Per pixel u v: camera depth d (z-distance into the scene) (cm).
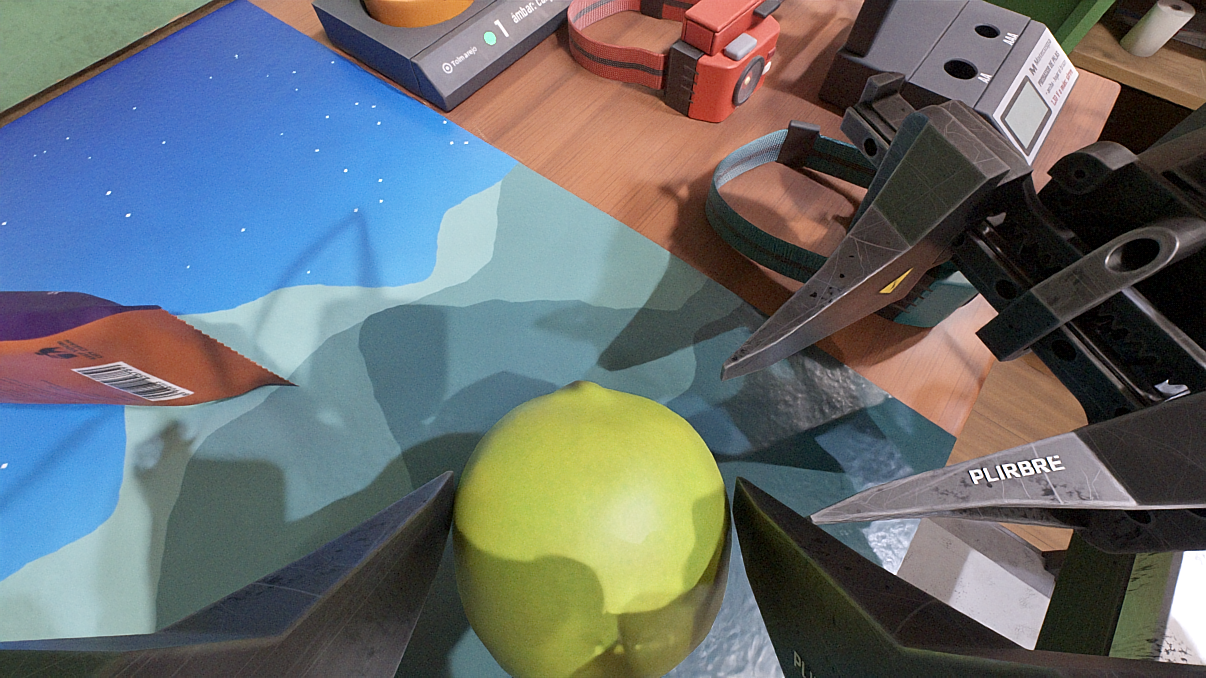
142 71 31.6
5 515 19.6
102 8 30.4
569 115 29.8
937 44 27.8
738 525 11.7
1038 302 12.1
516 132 29.2
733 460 20.4
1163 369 11.3
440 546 11.1
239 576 18.5
